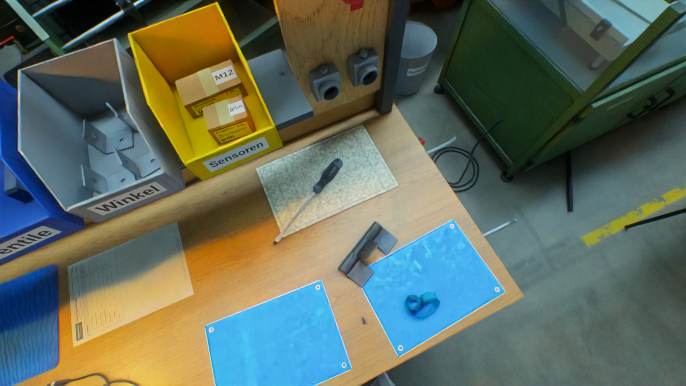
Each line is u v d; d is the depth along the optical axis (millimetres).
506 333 1469
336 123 933
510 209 1710
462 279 735
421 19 2334
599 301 1504
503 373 1405
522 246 1627
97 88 537
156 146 464
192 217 835
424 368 1429
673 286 1514
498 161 1830
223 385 672
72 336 729
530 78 1340
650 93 1359
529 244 1629
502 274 737
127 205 485
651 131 1859
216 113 507
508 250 1622
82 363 706
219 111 508
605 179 1752
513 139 1589
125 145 542
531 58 1294
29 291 775
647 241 1605
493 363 1423
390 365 673
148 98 430
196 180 880
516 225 1673
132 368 696
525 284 1551
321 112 825
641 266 1558
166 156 486
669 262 1559
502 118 1600
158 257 795
